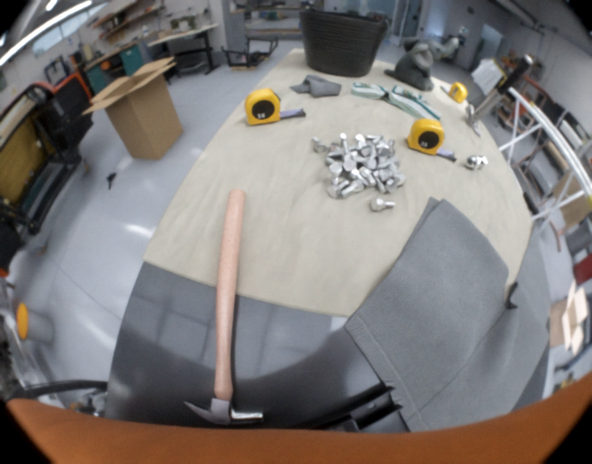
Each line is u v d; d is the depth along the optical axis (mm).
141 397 166
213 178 363
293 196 344
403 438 50
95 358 678
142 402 162
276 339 233
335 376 208
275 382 203
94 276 955
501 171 422
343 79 618
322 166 381
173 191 1321
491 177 402
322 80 529
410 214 331
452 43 455
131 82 1199
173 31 2159
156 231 304
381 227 317
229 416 160
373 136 419
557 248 1089
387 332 231
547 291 225
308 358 221
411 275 253
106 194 1314
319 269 281
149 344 212
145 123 1212
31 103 572
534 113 749
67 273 926
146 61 2116
